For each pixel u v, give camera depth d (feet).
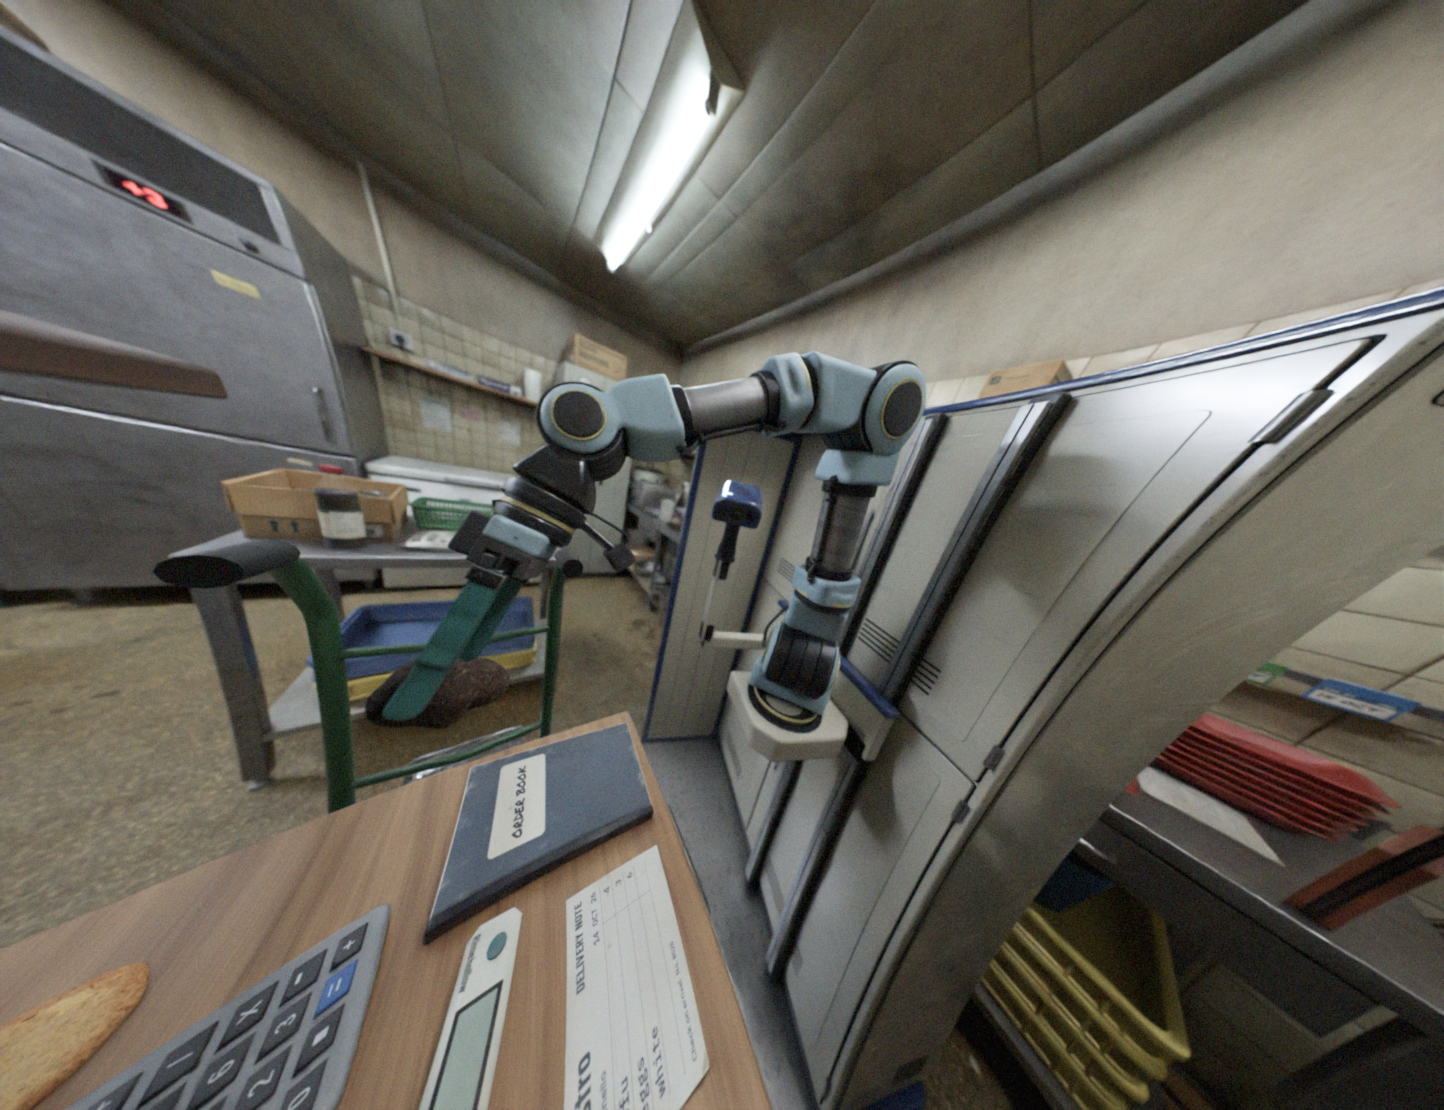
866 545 2.069
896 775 1.679
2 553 4.926
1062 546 1.185
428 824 1.211
